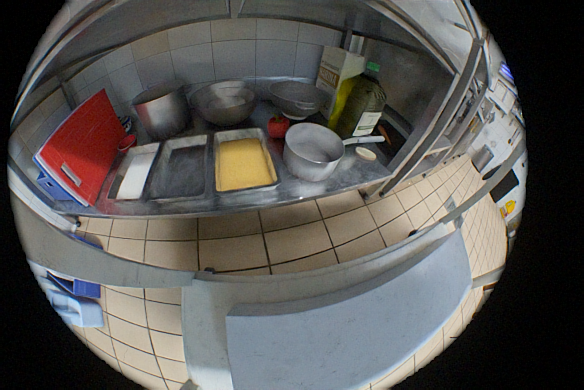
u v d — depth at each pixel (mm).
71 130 201
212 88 631
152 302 281
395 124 500
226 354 121
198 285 227
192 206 355
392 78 473
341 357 73
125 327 152
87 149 281
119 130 470
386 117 542
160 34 399
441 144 441
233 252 468
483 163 699
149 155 455
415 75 351
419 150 396
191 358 96
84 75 323
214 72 626
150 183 376
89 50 141
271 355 90
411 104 418
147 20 183
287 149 410
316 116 684
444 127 274
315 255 467
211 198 376
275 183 371
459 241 156
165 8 151
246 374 61
